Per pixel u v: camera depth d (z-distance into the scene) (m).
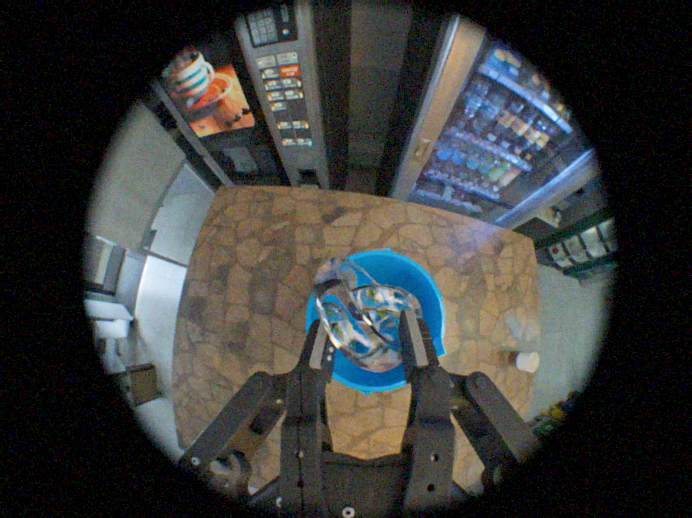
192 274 0.514
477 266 0.549
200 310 0.479
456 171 0.731
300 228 0.573
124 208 0.492
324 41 0.289
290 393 0.052
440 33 0.150
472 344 0.470
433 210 0.609
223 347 0.449
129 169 0.453
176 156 0.784
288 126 0.519
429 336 0.077
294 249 0.551
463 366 0.449
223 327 0.469
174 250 1.449
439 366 0.057
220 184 1.706
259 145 0.622
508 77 0.227
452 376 0.056
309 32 0.208
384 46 0.562
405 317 0.086
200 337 0.451
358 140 1.370
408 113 0.468
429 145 0.427
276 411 0.058
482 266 0.550
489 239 0.584
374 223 0.584
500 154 0.512
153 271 1.363
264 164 0.759
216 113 0.408
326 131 0.621
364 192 1.668
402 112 0.577
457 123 0.481
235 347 0.453
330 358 0.074
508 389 0.407
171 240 1.484
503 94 0.283
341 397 0.424
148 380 0.879
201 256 0.536
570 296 1.377
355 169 1.736
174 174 0.828
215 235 0.561
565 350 1.148
